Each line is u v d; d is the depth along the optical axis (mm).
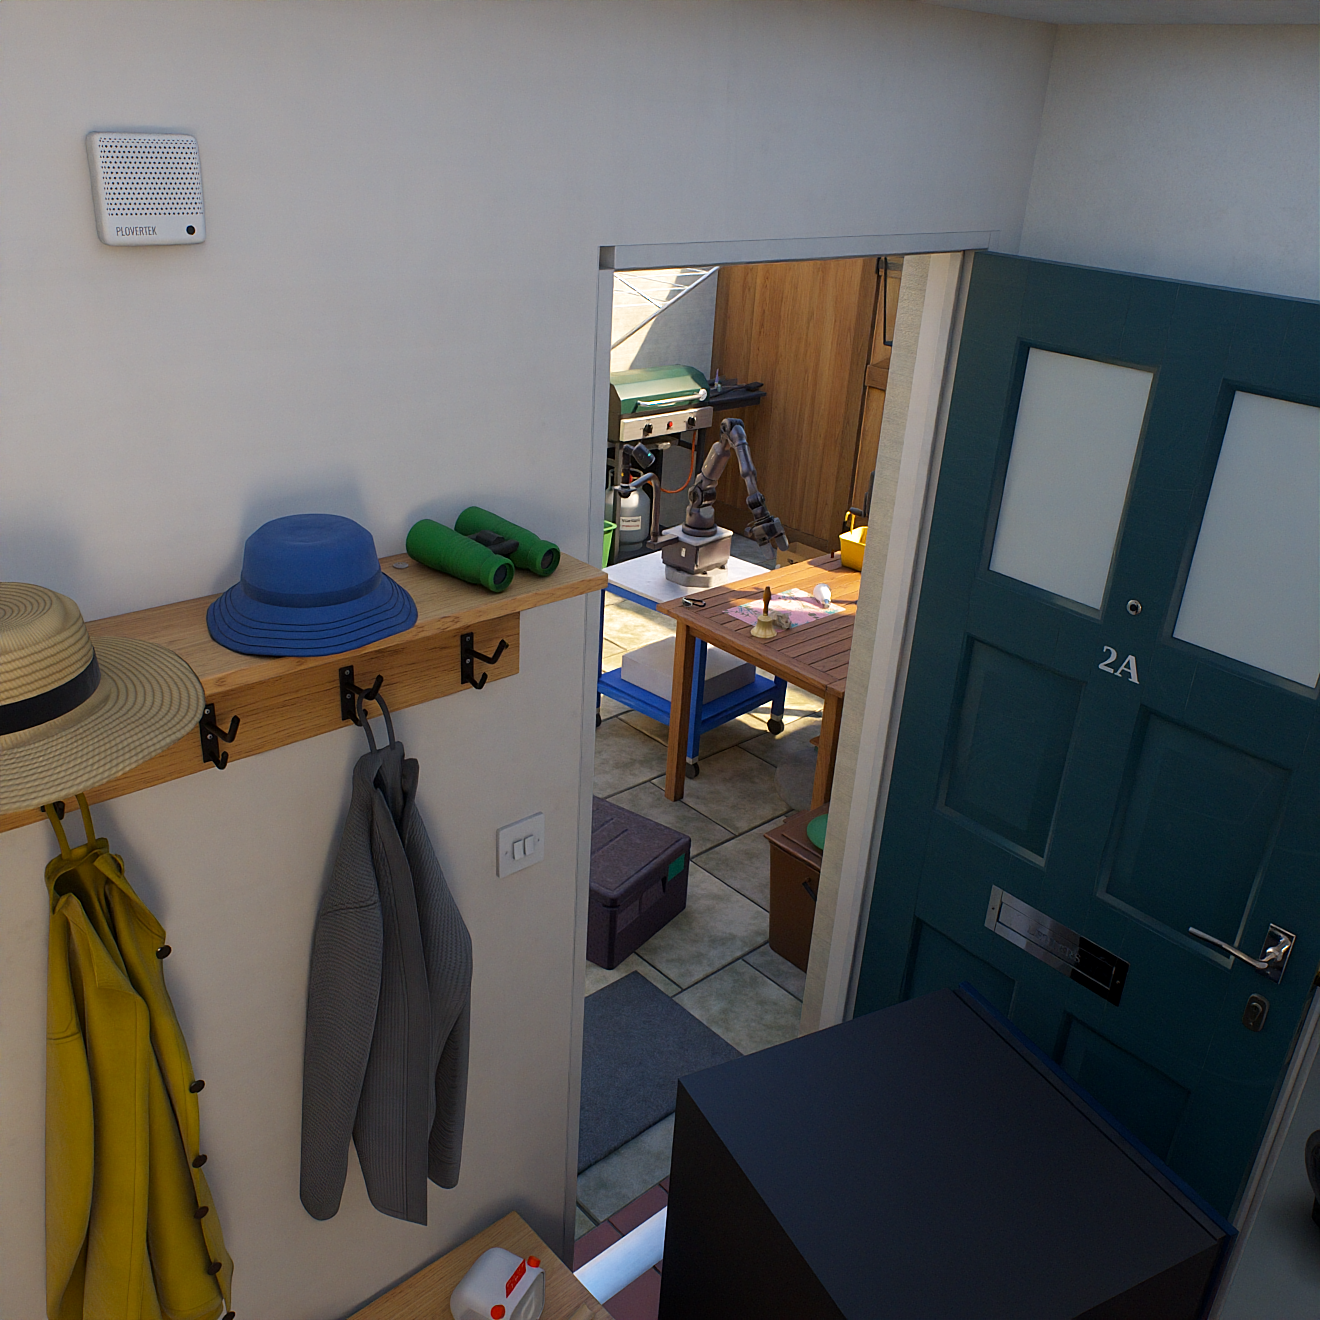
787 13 1648
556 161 1483
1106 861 2193
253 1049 1644
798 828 3439
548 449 1630
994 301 2103
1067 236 2135
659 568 4556
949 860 2476
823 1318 1649
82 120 1122
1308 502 1798
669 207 1627
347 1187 1865
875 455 6147
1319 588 1814
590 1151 2829
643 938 3536
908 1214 1750
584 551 1739
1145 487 1968
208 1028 1581
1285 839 1923
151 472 1279
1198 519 1924
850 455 6236
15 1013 1388
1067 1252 1706
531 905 1927
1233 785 1974
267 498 1379
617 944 3411
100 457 1238
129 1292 1400
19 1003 1387
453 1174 1810
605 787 4346
